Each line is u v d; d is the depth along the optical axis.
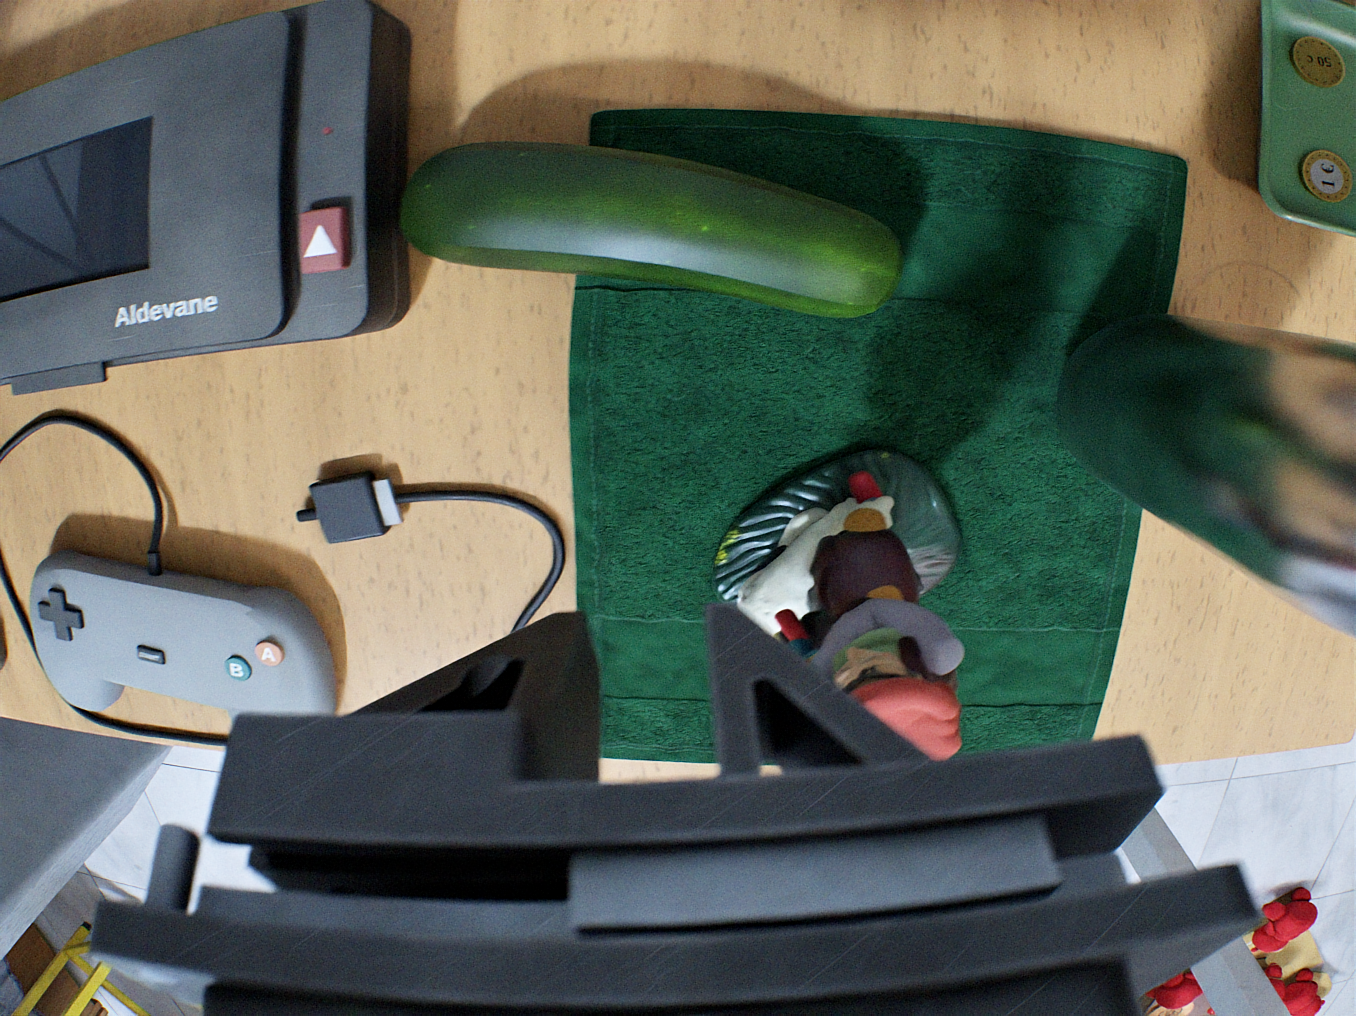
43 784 0.898
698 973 0.063
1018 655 0.331
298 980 0.059
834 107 0.270
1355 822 1.384
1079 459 0.285
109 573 0.294
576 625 0.122
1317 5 0.237
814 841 0.075
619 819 0.074
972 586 0.321
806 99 0.269
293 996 0.060
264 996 0.060
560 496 0.311
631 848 0.073
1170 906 0.066
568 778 0.099
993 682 0.334
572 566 0.319
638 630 0.323
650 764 0.347
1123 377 0.238
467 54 0.258
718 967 0.063
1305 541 0.149
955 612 0.324
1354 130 0.266
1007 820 0.076
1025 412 0.301
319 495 0.298
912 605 0.221
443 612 0.324
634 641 0.324
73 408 0.291
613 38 0.259
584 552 0.313
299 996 0.060
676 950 0.064
